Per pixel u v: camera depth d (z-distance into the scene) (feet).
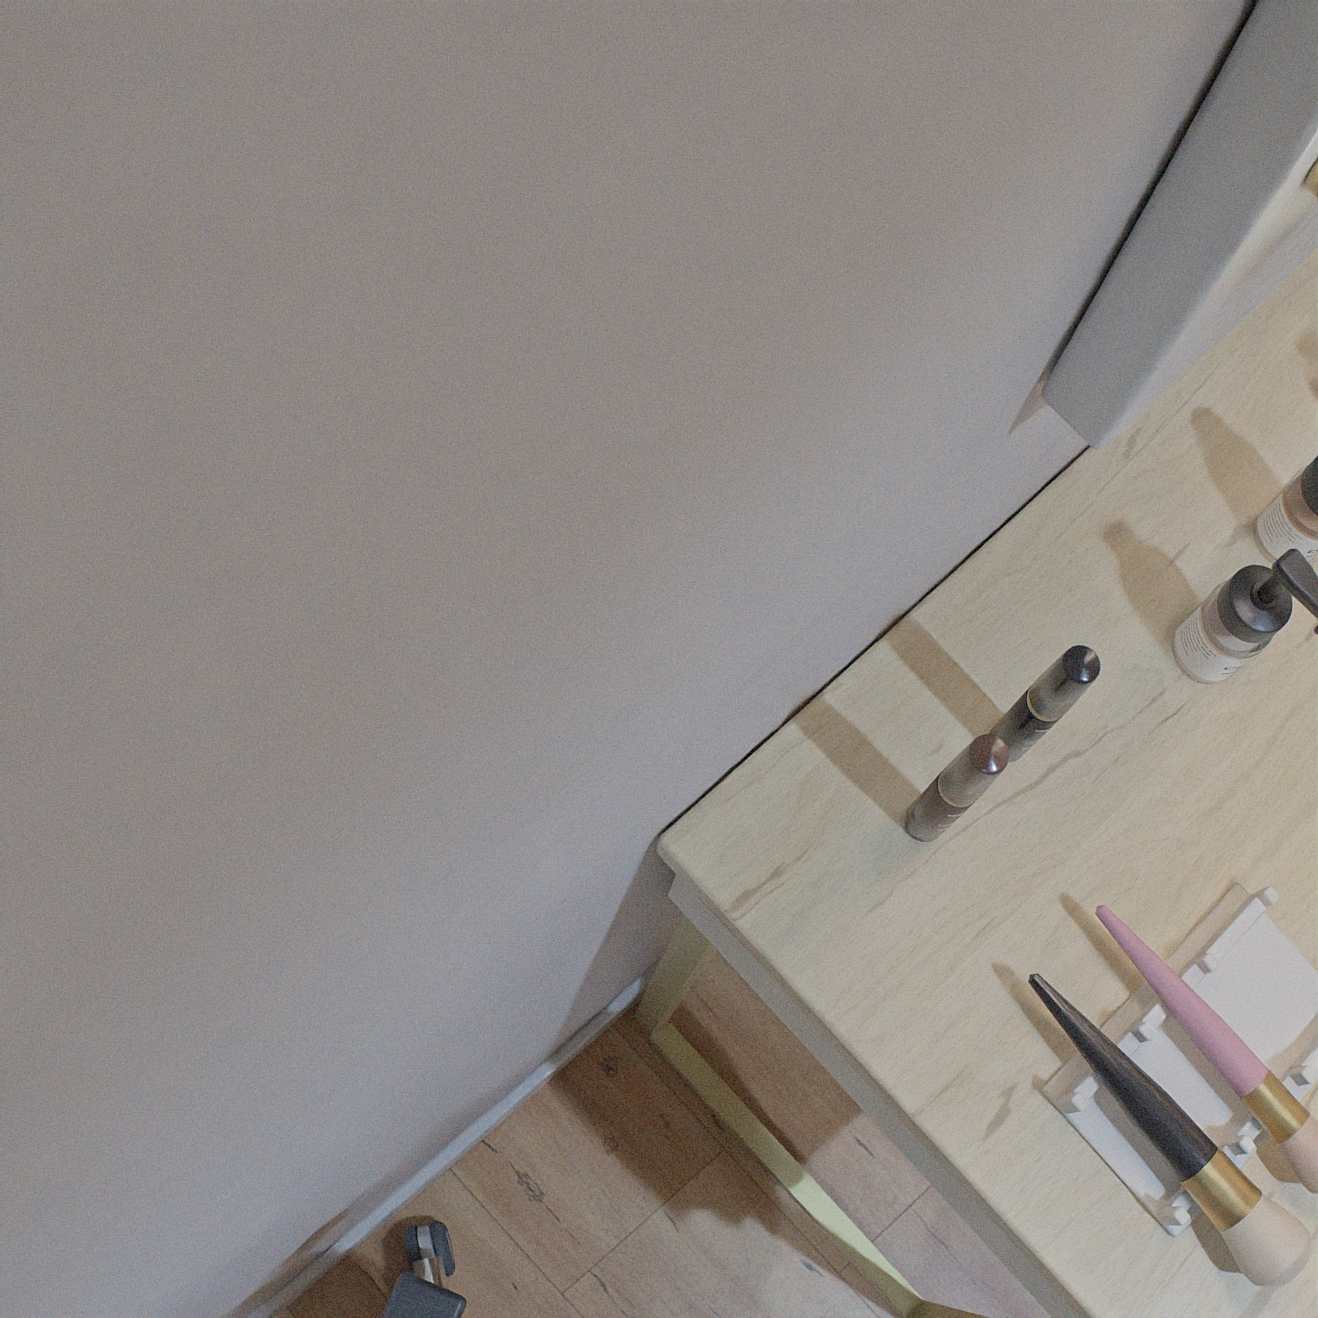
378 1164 3.450
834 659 2.339
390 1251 4.652
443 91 0.515
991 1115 2.298
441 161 0.552
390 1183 4.135
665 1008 4.050
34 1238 1.487
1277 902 2.371
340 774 1.047
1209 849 2.392
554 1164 4.714
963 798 2.136
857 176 0.853
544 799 1.598
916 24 0.737
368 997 1.757
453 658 1.028
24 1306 1.740
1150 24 0.997
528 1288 4.625
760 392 1.048
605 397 0.856
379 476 0.731
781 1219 4.669
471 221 0.602
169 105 0.424
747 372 0.995
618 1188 4.696
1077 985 2.344
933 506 1.917
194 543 0.651
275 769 0.946
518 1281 4.630
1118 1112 2.284
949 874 2.386
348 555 0.777
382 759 1.090
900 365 1.258
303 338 0.584
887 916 2.371
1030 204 1.151
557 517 0.957
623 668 1.397
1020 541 2.515
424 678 1.017
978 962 2.353
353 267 0.569
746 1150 4.720
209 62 0.421
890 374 1.258
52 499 0.545
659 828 2.394
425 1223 4.672
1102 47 0.966
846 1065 2.591
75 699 0.681
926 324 1.214
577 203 0.652
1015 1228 2.259
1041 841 2.397
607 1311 4.607
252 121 0.457
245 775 0.916
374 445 0.701
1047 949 2.357
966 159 0.960
